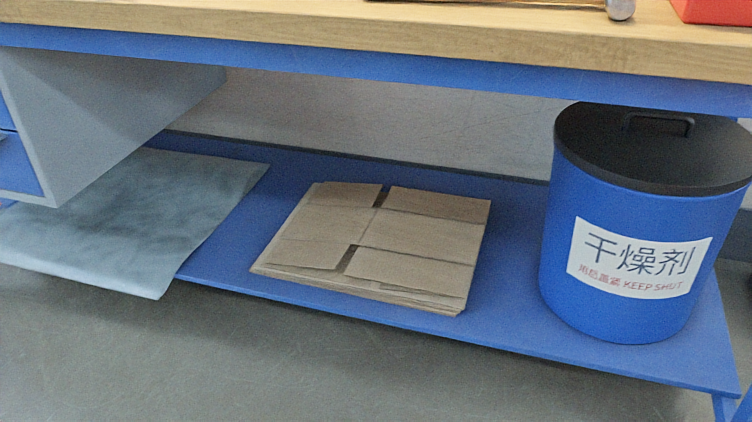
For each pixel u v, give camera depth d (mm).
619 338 1053
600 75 637
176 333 1344
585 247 985
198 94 1463
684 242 907
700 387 984
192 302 1429
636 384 1187
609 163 893
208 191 1541
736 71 561
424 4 685
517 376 1214
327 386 1208
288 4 704
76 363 1278
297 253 1252
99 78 1138
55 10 782
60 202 1093
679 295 989
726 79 568
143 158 1701
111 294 1461
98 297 1453
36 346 1322
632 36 575
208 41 772
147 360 1280
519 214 1412
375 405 1166
